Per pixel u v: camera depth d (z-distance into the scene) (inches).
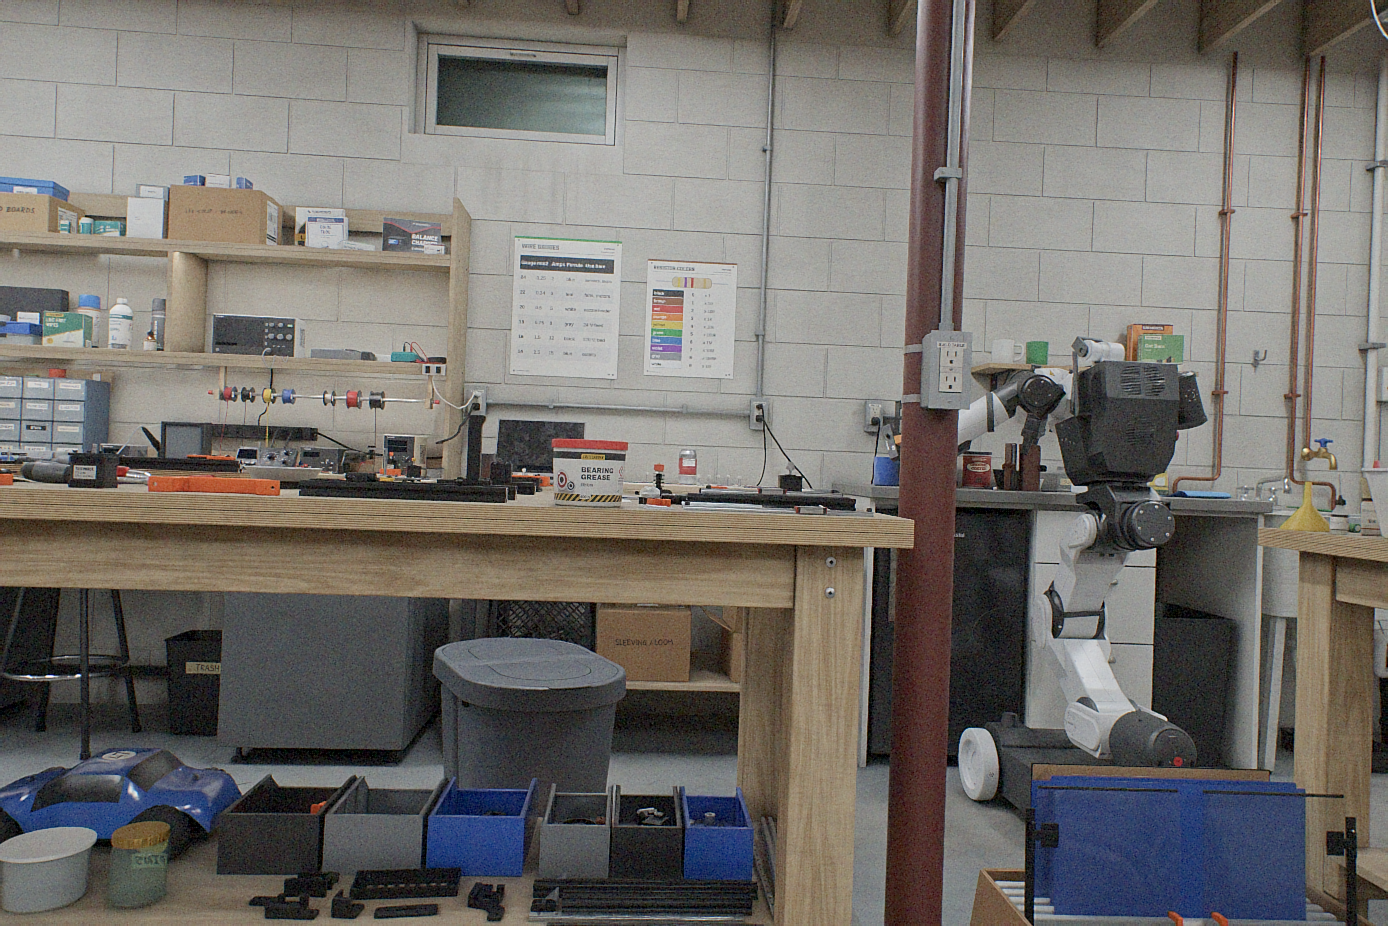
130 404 142.14
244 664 115.76
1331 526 71.81
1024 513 129.02
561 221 146.04
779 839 52.80
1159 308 151.57
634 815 69.44
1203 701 129.80
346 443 143.94
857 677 50.72
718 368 147.17
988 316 149.81
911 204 62.99
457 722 84.87
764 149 146.94
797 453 147.88
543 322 145.66
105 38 142.42
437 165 145.08
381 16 144.73
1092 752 101.59
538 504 50.13
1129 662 125.66
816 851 50.51
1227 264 150.56
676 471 146.79
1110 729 100.13
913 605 61.46
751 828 60.27
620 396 146.38
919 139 62.40
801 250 148.17
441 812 62.83
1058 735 114.30
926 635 61.17
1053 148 150.63
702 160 147.40
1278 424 152.39
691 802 69.69
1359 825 73.16
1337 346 153.06
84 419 134.79
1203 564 139.24
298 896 55.89
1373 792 123.54
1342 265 153.34
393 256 133.87
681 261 146.97
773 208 147.96
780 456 147.72
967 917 83.22
